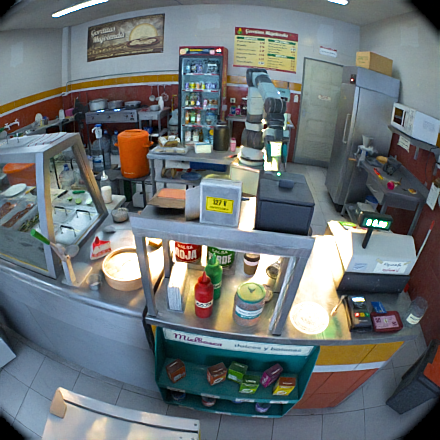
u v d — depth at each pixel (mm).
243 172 1484
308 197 615
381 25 2450
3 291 1107
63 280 961
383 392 1252
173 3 3482
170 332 918
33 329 1321
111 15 3816
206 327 851
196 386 927
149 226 664
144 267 748
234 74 4273
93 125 5172
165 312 896
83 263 1062
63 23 3486
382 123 2641
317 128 4509
